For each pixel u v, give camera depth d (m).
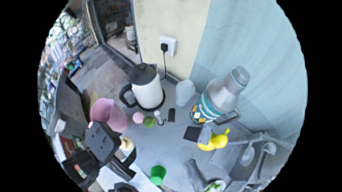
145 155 0.312
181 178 0.251
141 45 0.542
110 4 1.516
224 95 0.190
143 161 0.292
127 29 1.377
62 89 0.437
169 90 0.521
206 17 0.195
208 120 0.298
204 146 0.282
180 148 0.346
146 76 0.286
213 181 0.221
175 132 0.390
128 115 0.415
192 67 0.402
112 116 0.239
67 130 0.356
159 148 0.340
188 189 0.204
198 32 0.256
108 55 1.891
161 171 0.240
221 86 0.199
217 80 0.223
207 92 0.234
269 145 0.079
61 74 0.464
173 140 0.367
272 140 0.084
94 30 1.717
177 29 0.299
